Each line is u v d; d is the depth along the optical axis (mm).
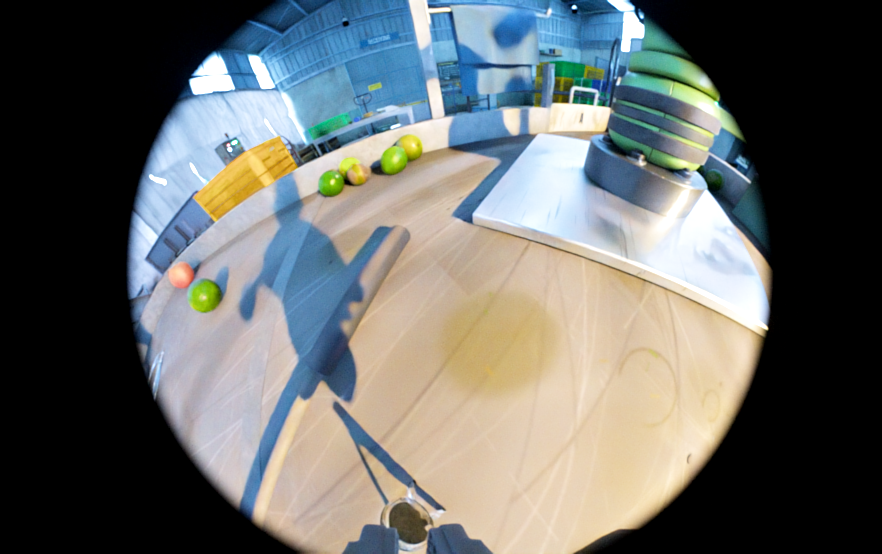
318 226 261
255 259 248
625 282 124
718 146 1170
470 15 194
